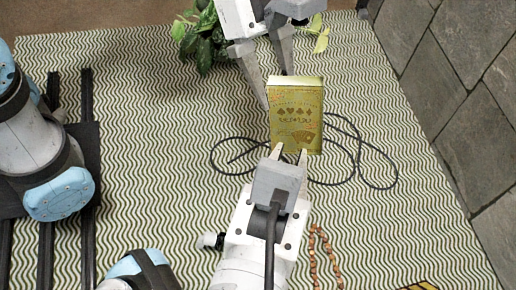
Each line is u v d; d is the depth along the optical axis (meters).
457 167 0.818
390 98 0.957
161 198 0.790
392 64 1.000
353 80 0.978
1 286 0.670
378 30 1.043
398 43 0.963
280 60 0.490
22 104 0.452
